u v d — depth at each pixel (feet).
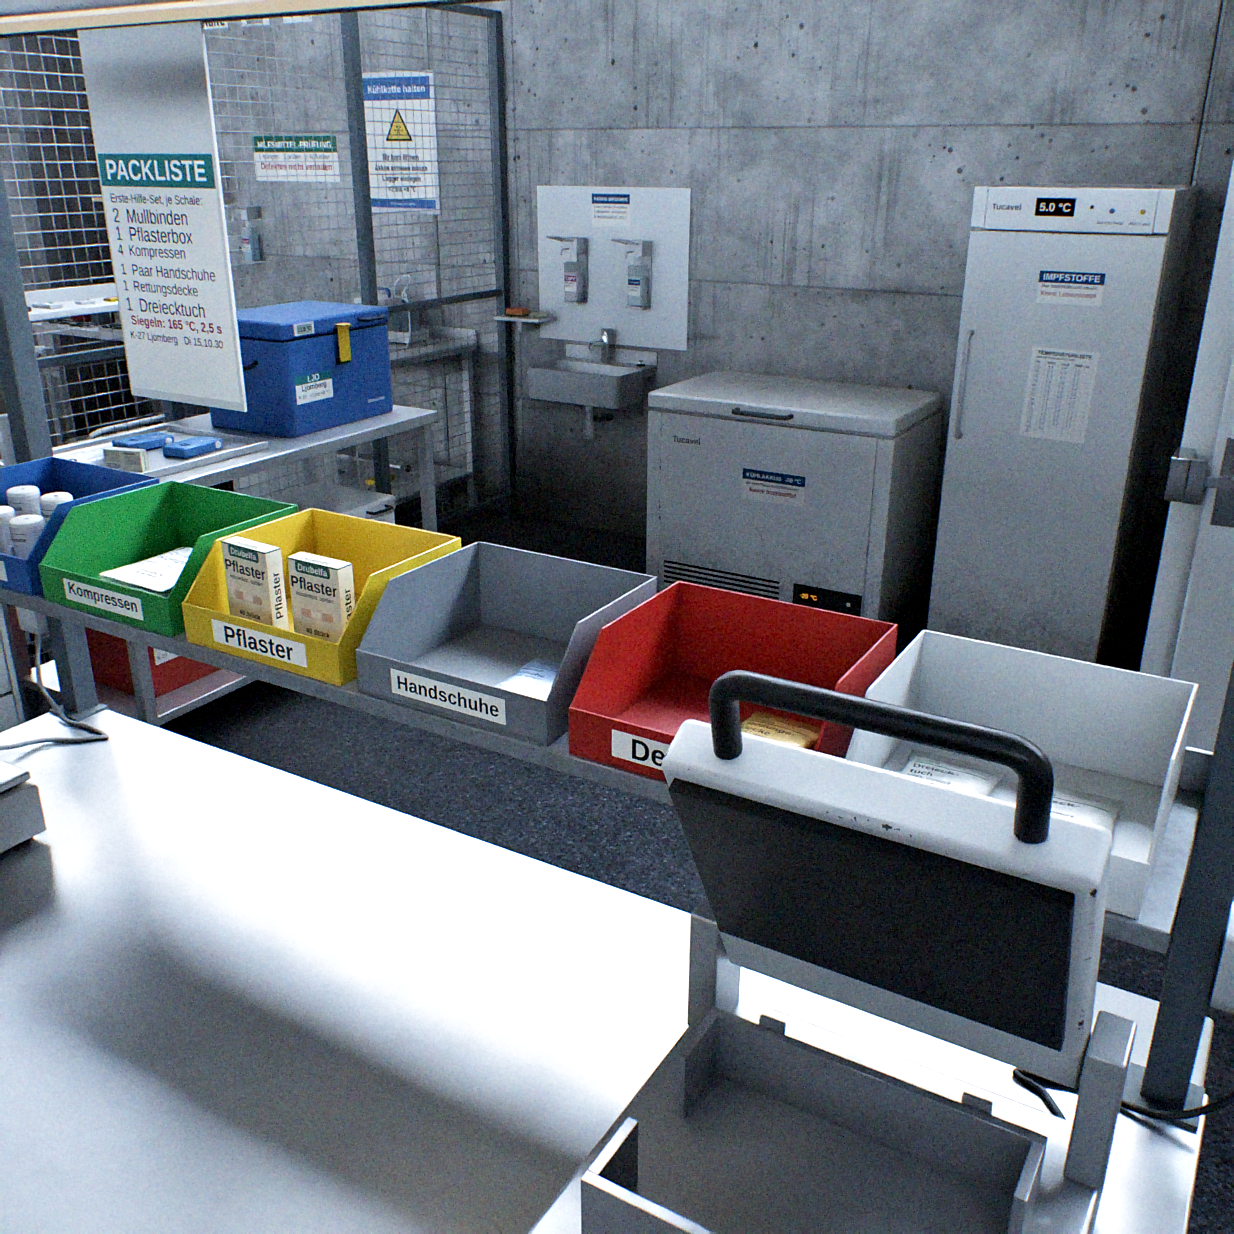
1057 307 12.333
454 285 19.103
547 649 4.444
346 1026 4.093
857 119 15.030
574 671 3.797
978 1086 3.469
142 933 4.579
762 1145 3.253
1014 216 12.284
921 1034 4.065
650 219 16.930
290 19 19.089
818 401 14.666
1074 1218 3.032
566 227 17.678
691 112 16.131
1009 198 12.254
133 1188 3.449
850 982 3.304
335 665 4.138
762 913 3.142
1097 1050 3.005
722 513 15.248
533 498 19.644
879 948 2.968
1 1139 3.619
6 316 5.567
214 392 4.971
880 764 3.552
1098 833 2.474
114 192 4.899
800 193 15.709
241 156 20.579
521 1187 3.457
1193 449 8.714
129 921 4.650
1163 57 13.123
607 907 4.747
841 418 13.984
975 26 13.995
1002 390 12.890
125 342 5.167
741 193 16.129
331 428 13.054
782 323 16.419
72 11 3.090
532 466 19.444
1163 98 13.246
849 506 14.305
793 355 16.485
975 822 2.561
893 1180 3.143
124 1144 3.602
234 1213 3.369
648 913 4.710
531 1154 3.571
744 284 16.526
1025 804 2.435
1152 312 11.889
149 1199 3.413
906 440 14.173
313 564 4.252
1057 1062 3.064
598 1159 2.934
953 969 2.862
